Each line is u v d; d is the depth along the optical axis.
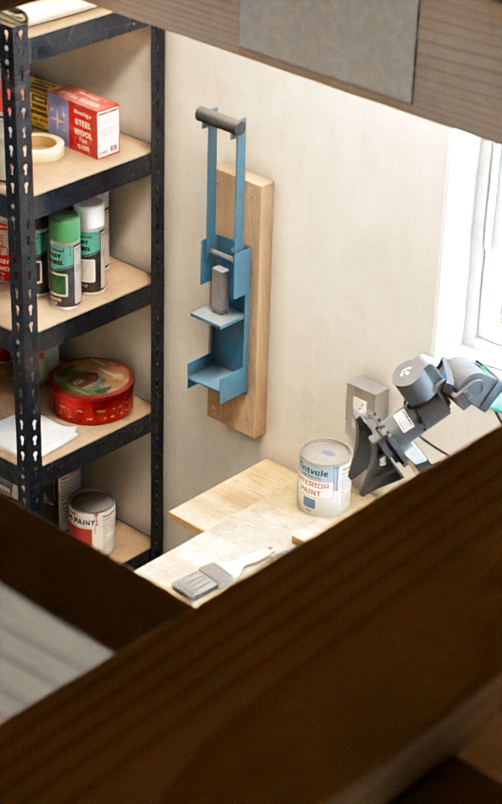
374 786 0.558
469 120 1.246
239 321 4.117
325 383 4.065
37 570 0.667
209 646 0.599
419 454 3.379
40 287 4.192
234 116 3.974
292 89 3.839
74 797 0.539
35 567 0.668
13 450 4.259
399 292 3.833
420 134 3.657
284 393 4.161
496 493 0.679
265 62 1.349
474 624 0.613
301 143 3.873
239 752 0.557
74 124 4.090
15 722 0.566
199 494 4.477
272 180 3.964
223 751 0.557
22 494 4.233
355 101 3.739
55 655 0.651
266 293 4.071
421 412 3.324
